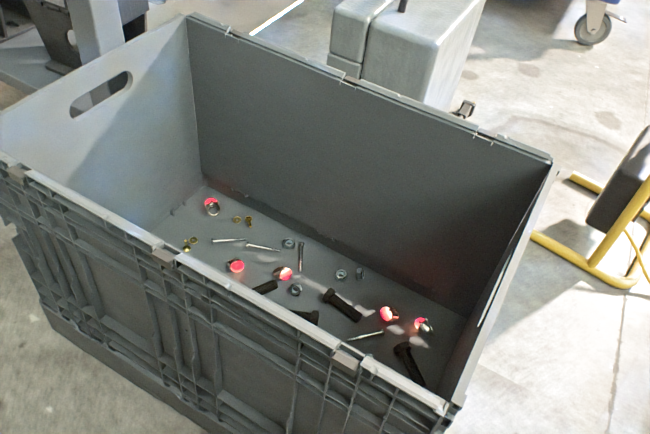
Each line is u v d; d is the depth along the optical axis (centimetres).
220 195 97.8
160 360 62.8
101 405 71.5
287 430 55.5
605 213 90.2
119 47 66.6
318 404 50.4
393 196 74.3
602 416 77.0
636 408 78.3
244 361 53.3
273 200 89.1
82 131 66.6
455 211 70.2
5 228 90.2
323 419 51.8
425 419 41.6
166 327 58.5
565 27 162.5
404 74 86.1
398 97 64.8
